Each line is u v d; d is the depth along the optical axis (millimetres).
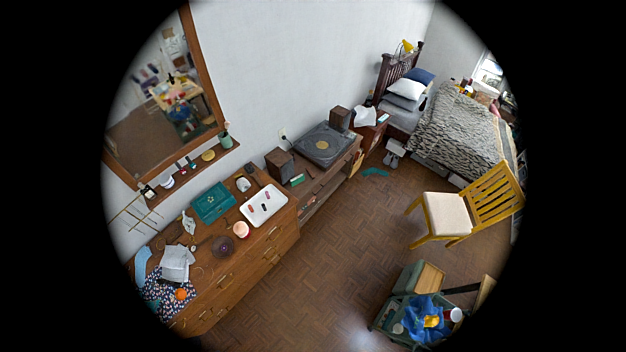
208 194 917
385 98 2169
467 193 1411
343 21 1116
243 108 938
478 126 2003
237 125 969
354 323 1256
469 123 2015
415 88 2012
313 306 1345
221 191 932
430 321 680
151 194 671
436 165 2192
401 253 1629
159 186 735
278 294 1395
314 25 957
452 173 2134
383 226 1809
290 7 764
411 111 2018
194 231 873
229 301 1074
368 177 2204
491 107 2649
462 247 1630
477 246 1621
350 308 1335
